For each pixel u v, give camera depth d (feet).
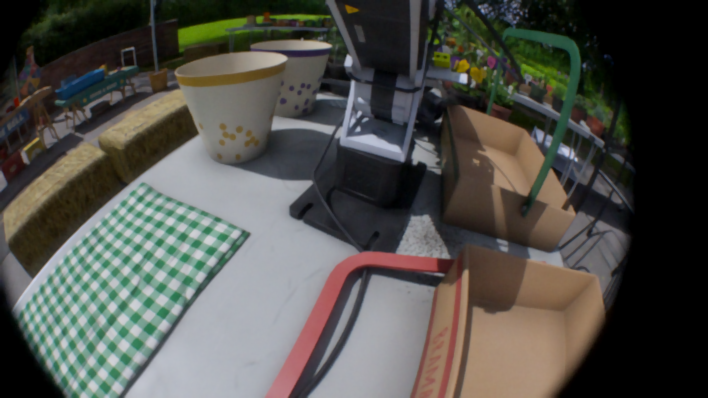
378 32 0.565
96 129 7.277
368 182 1.009
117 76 8.379
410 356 0.581
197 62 1.266
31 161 5.561
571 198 4.825
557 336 0.470
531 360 0.443
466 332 0.602
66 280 0.622
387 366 0.563
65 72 10.481
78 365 0.381
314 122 1.747
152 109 5.238
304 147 1.472
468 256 0.574
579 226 3.872
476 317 0.638
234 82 0.979
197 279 0.757
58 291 0.568
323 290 0.736
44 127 8.206
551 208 0.729
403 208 1.040
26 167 5.222
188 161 1.332
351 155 0.983
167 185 1.159
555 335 0.478
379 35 0.578
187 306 0.680
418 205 1.108
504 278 0.603
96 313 0.566
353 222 0.972
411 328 0.656
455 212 0.959
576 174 6.045
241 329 0.650
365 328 0.667
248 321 0.674
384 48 0.639
